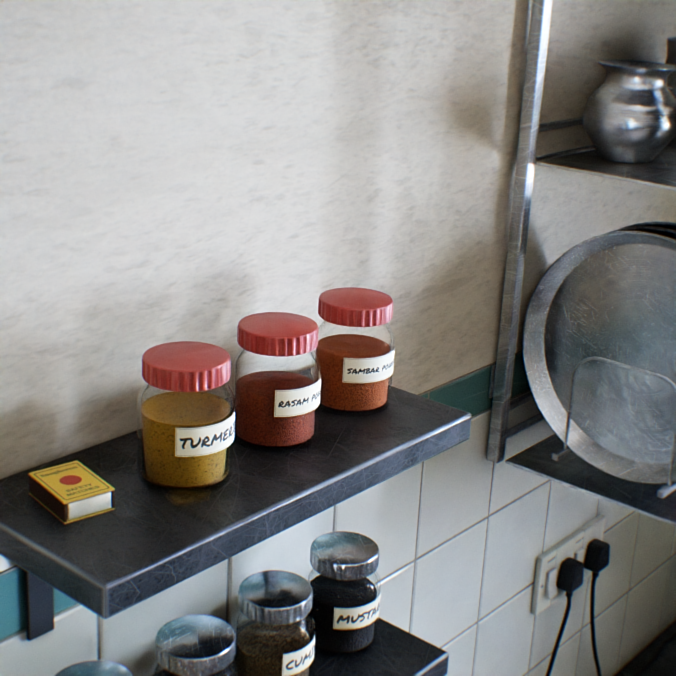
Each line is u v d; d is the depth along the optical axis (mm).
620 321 1316
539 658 1666
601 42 1379
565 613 1640
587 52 1359
